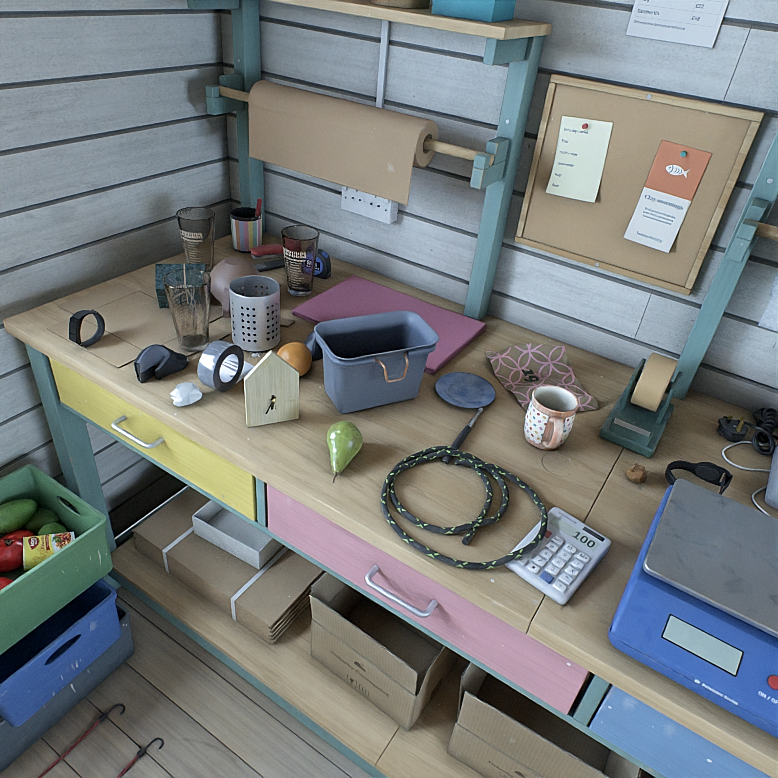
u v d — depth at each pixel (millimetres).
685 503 913
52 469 1662
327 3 1151
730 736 724
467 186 1403
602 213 1256
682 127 1113
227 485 1152
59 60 1278
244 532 1731
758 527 886
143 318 1353
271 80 1564
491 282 1453
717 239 1174
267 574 1629
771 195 1043
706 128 1093
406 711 1379
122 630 1587
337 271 1640
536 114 1251
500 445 1116
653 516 1005
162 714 1553
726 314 1229
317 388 1207
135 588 1697
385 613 1657
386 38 1341
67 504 1753
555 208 1304
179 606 1623
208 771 1458
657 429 1162
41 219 1374
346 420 1134
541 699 929
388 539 916
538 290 1423
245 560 1645
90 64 1335
